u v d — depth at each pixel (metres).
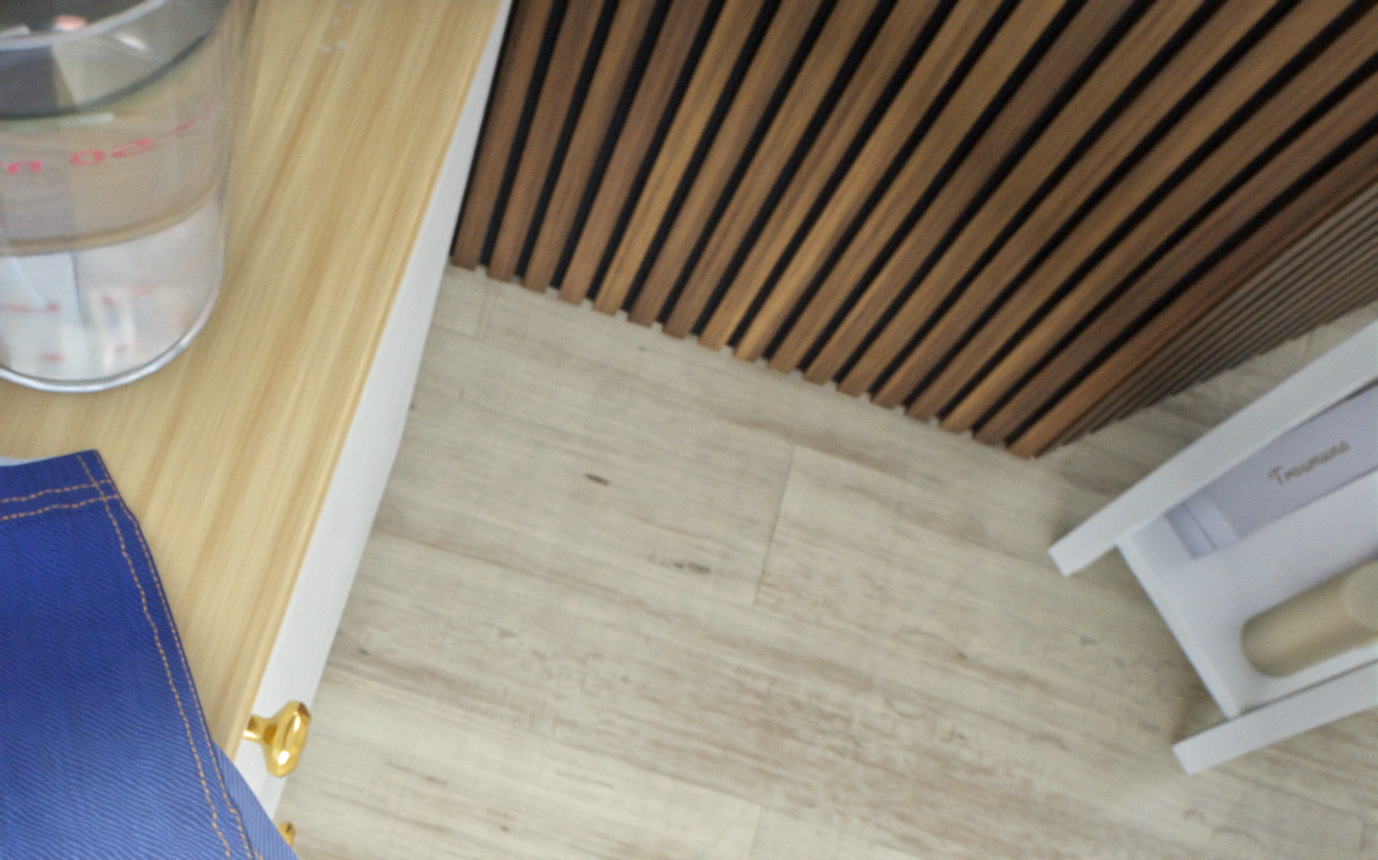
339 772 1.298
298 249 0.441
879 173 1.119
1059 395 1.316
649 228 1.274
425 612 1.339
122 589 0.408
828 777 1.326
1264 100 0.982
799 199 1.177
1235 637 1.277
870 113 1.078
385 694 1.318
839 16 0.993
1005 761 1.341
